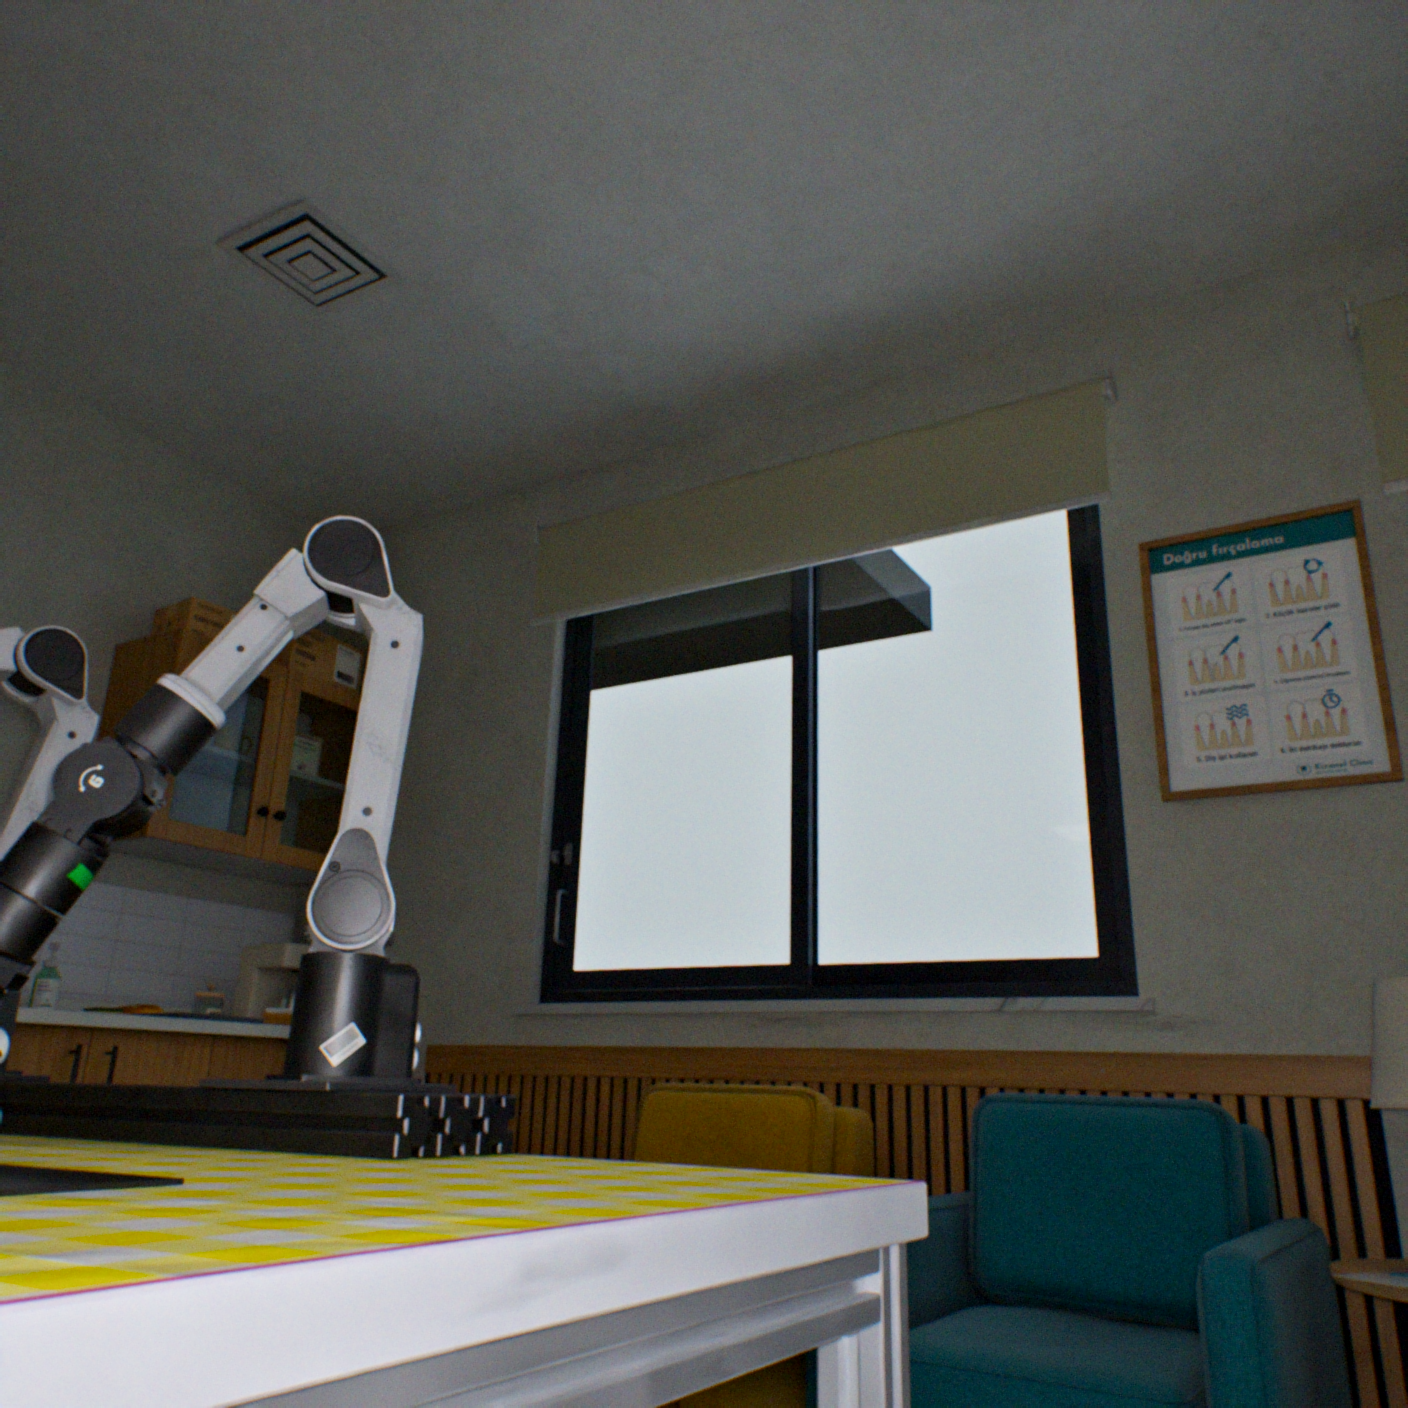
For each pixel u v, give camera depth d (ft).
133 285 9.597
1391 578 7.933
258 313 9.882
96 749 2.885
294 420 11.454
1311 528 8.260
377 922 2.899
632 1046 9.940
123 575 11.413
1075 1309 6.742
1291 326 8.759
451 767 11.994
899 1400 2.204
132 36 7.328
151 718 2.962
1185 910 8.018
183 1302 0.959
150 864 11.241
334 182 8.423
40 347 10.461
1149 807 8.325
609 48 7.274
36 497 10.793
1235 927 7.832
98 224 8.932
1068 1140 7.051
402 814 12.171
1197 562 8.603
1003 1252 6.967
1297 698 8.000
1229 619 8.374
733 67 7.378
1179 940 7.986
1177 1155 6.696
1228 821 8.034
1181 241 8.739
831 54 7.267
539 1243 1.338
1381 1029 6.133
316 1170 2.164
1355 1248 7.005
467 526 12.881
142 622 11.515
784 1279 1.881
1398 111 7.588
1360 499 8.173
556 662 11.708
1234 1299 5.069
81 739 4.097
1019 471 9.352
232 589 12.452
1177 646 8.509
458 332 10.032
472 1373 1.269
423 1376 1.210
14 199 8.718
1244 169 8.067
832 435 10.658
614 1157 9.727
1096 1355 5.587
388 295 9.596
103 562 11.257
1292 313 8.782
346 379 10.757
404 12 7.087
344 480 12.559
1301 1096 7.353
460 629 12.489
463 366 10.501
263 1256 1.095
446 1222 1.399
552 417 11.248
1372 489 8.151
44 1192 1.629
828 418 10.734
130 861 11.075
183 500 12.097
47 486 10.896
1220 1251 5.222
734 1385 6.194
